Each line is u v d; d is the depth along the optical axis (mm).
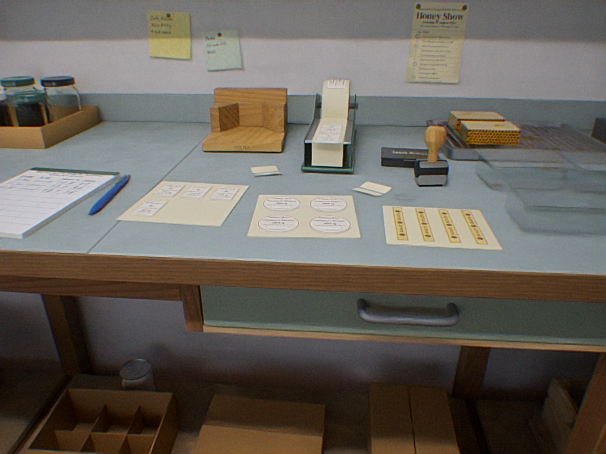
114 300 1280
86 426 1131
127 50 988
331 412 1177
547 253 478
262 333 559
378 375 1315
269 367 1337
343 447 1082
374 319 492
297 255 476
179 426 1137
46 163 762
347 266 459
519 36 909
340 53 953
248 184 666
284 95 878
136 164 754
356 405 1197
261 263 466
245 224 544
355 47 946
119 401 1101
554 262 461
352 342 1272
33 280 555
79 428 1125
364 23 924
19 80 924
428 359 1276
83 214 572
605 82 931
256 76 988
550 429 1062
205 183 671
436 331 533
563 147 826
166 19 950
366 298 522
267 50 963
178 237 514
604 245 493
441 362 1277
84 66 1010
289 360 1319
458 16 901
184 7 940
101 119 1040
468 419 1153
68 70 1017
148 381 1164
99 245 497
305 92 994
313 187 654
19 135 832
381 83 972
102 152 818
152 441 1031
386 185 661
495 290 456
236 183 670
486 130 771
